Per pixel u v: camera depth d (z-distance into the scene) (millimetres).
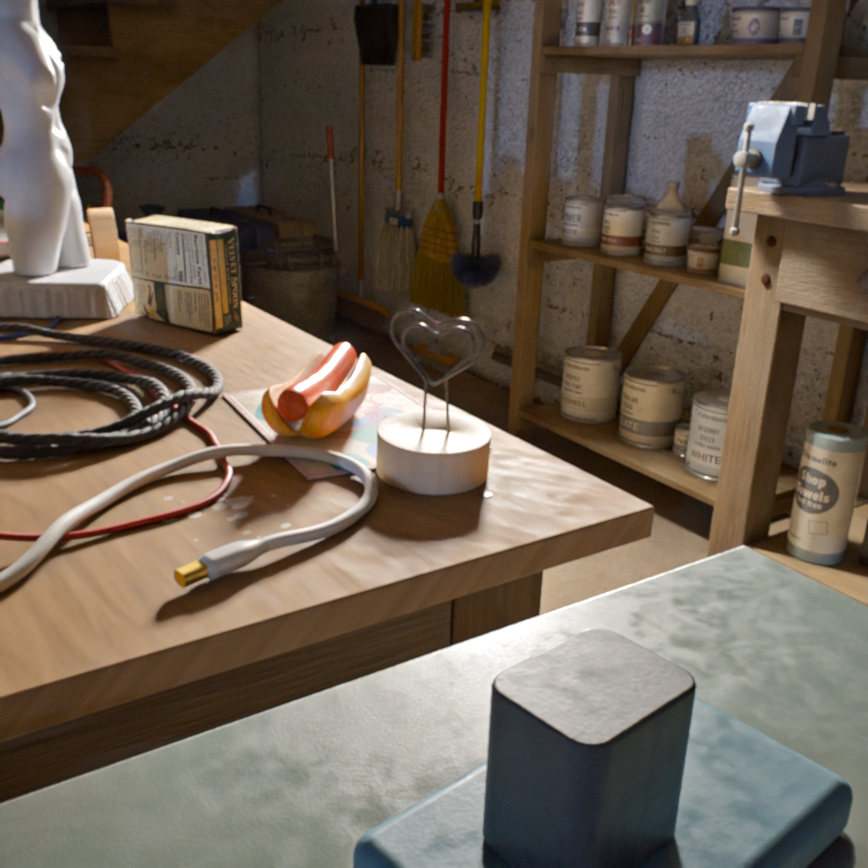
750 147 1663
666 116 2716
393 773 316
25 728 355
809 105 1619
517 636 396
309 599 418
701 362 2766
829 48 1917
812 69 1921
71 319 864
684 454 2581
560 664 205
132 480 514
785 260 1746
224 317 824
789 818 220
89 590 419
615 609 419
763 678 373
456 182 3613
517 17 3157
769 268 1795
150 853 280
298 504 510
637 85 2785
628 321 2981
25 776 406
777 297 1773
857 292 1639
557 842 190
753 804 224
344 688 358
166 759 318
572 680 199
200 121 4765
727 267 2219
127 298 925
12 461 552
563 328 3240
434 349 3769
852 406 2371
